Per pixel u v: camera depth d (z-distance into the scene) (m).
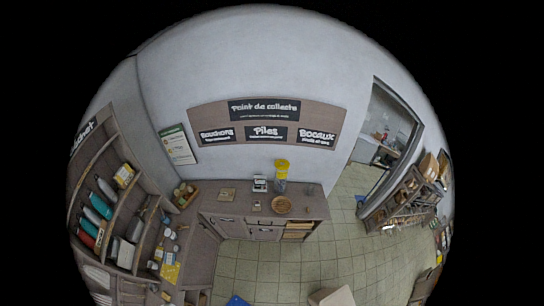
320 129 0.684
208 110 0.628
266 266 1.485
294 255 1.554
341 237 1.634
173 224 0.933
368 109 1.799
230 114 0.661
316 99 0.545
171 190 1.127
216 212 1.003
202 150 0.956
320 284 1.258
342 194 2.141
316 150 0.872
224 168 1.126
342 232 1.682
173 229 0.904
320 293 1.050
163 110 0.587
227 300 1.192
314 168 1.027
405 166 0.682
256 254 1.592
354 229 1.682
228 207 1.030
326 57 0.270
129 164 0.470
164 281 0.615
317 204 1.011
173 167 1.122
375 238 1.505
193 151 0.962
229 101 0.584
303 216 0.951
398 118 1.383
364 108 0.471
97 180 0.200
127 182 0.440
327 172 1.040
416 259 0.803
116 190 0.420
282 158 0.984
